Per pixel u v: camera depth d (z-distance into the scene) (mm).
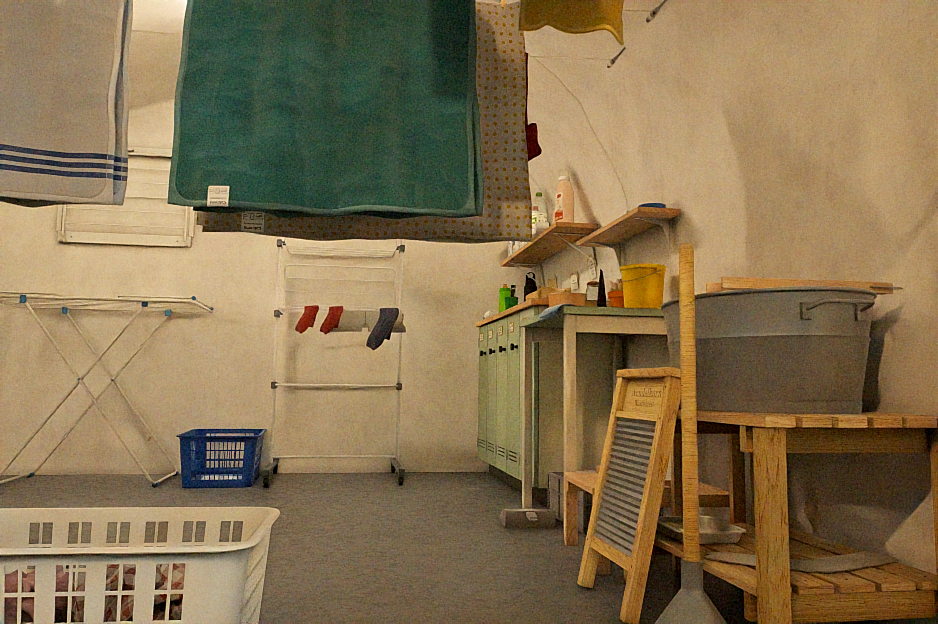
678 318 1691
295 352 4272
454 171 1678
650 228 2815
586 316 2521
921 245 1552
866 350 1523
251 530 1526
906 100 1566
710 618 1280
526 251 3928
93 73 1565
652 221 2646
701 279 2492
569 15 1791
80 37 1561
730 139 2223
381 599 1757
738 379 1534
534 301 3148
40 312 4063
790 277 2003
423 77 1674
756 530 1341
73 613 1373
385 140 1630
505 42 2083
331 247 4372
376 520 2773
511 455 3537
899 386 1604
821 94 1815
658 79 2458
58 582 1301
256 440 3637
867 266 1710
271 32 1622
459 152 1684
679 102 2414
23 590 1257
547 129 3376
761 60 1989
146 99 4180
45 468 3989
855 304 1472
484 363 4204
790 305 1466
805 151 1907
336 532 2540
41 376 4031
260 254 4296
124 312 4138
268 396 4222
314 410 4259
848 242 1771
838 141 1784
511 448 3493
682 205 2580
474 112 1726
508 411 3576
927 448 1449
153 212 4180
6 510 1478
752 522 2019
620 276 3189
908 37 1534
